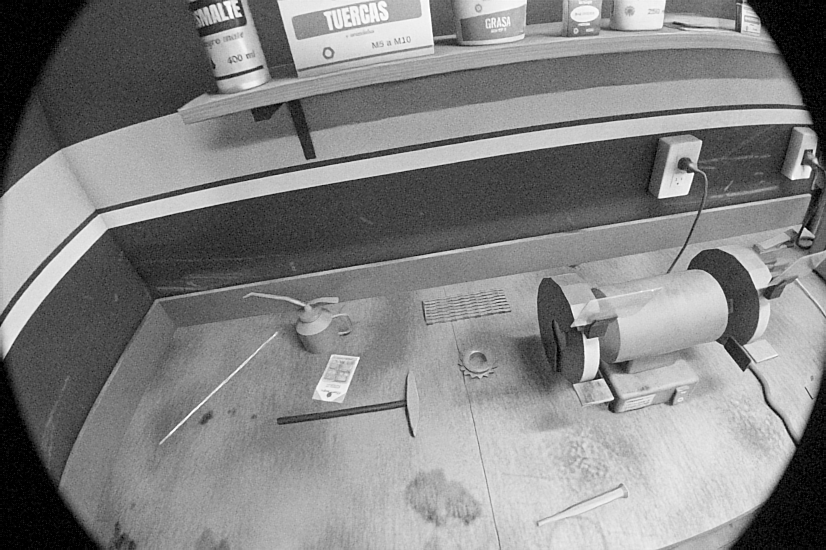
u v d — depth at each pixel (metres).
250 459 0.577
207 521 0.501
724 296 0.472
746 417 0.500
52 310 0.540
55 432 0.492
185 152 0.626
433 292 0.835
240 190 0.681
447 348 0.705
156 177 0.647
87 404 0.578
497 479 0.506
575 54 0.404
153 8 0.484
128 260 0.749
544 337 0.591
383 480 0.528
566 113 0.643
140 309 0.764
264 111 0.434
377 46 0.399
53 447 0.478
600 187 0.740
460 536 0.455
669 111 0.649
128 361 0.685
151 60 0.529
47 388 0.499
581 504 0.451
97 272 0.657
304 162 0.660
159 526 0.496
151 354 0.756
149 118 0.583
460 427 0.578
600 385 0.471
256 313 0.851
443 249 0.803
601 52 0.403
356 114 0.617
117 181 0.642
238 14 0.375
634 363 0.528
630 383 0.537
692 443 0.492
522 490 0.489
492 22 0.395
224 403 0.672
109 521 0.498
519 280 0.827
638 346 0.478
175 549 0.468
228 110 0.411
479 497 0.491
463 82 0.599
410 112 0.622
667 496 0.444
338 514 0.496
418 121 0.633
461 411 0.599
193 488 0.544
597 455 0.508
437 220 0.757
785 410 0.487
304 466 0.559
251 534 0.483
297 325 0.721
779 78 0.606
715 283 0.483
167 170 0.642
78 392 0.564
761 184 0.762
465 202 0.737
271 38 0.534
